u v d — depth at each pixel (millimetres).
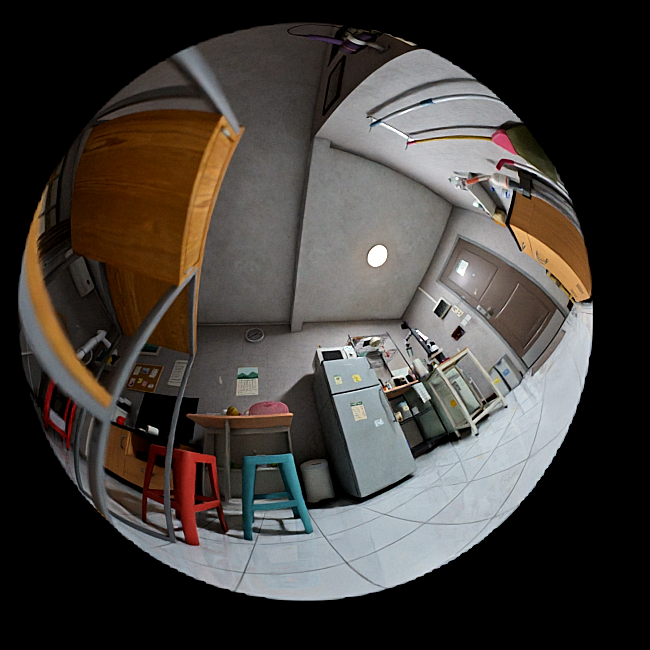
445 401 1187
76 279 853
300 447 1238
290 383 1797
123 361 164
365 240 1942
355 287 2426
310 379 1874
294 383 1804
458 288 1844
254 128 928
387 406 1104
